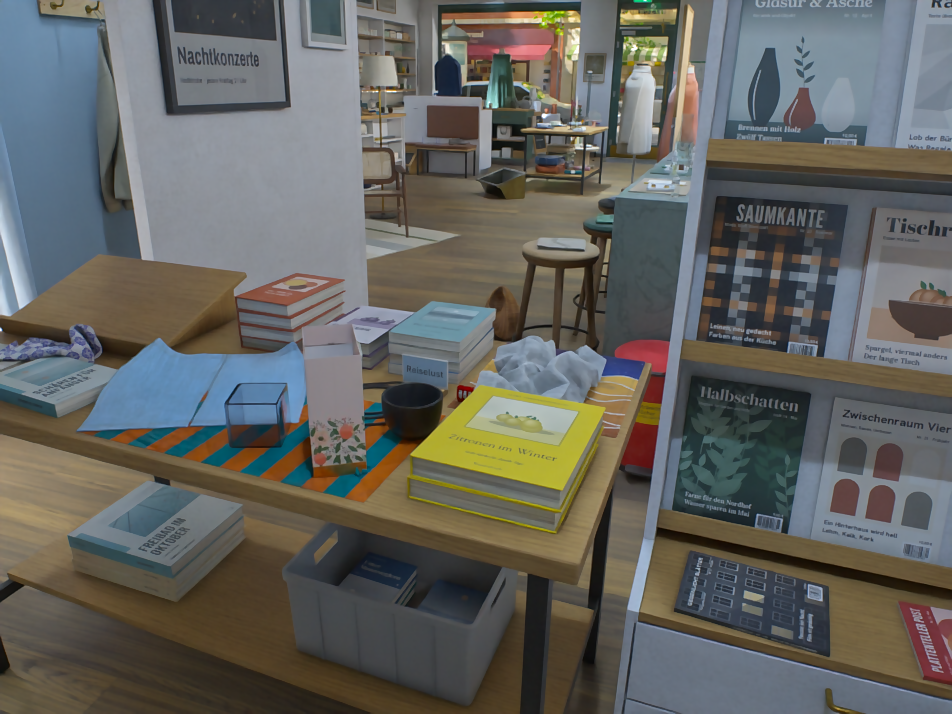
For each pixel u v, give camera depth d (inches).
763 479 50.38
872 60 41.40
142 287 61.78
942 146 40.42
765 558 50.10
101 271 65.01
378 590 56.39
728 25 44.57
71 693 59.81
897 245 44.06
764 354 45.77
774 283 46.71
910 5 40.99
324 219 115.31
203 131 86.47
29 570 62.12
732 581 47.26
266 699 59.84
